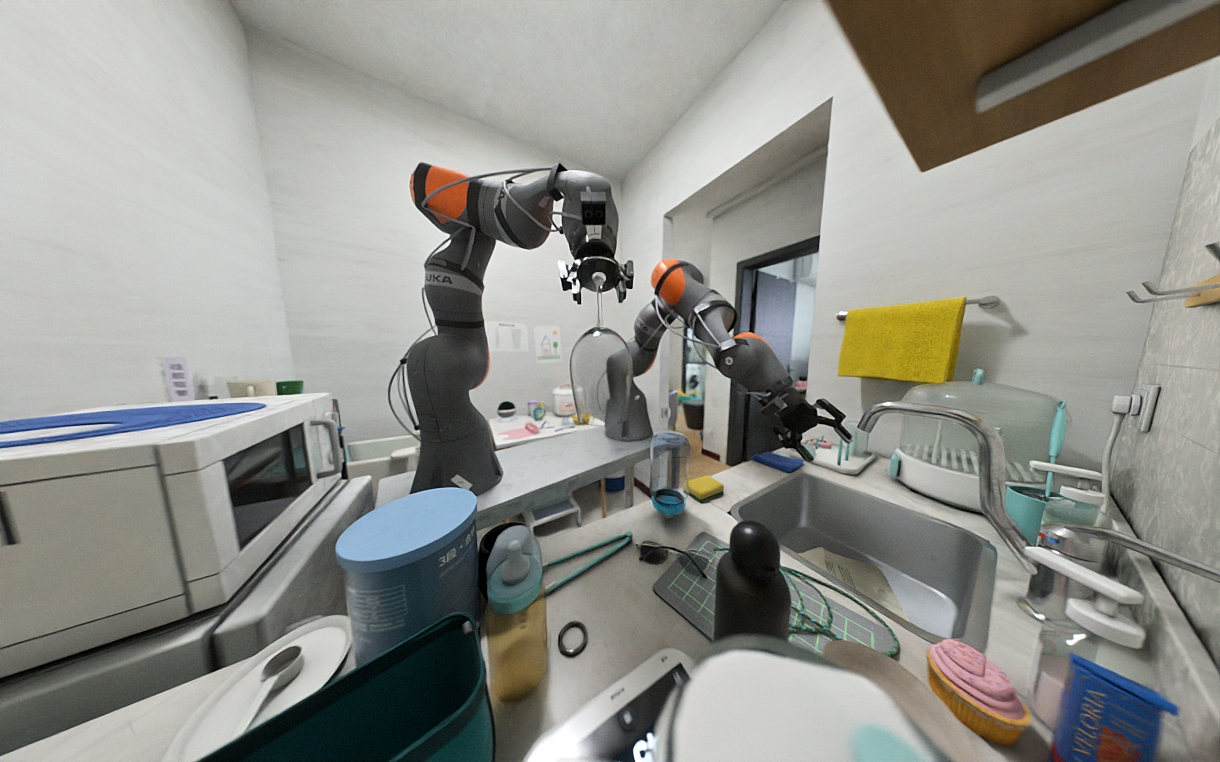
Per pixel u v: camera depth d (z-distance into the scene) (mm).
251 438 417
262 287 1156
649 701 230
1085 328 592
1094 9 131
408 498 346
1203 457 322
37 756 230
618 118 1613
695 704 96
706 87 1422
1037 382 645
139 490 309
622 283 409
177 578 330
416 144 1493
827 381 1023
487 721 196
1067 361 611
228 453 374
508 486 739
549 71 1343
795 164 1974
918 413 439
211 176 949
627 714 220
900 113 188
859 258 920
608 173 2110
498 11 1107
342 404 1436
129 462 304
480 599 351
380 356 1501
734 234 2503
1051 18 134
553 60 1292
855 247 928
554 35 1190
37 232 549
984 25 137
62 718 282
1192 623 293
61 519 284
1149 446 448
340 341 1407
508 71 1344
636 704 228
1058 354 620
